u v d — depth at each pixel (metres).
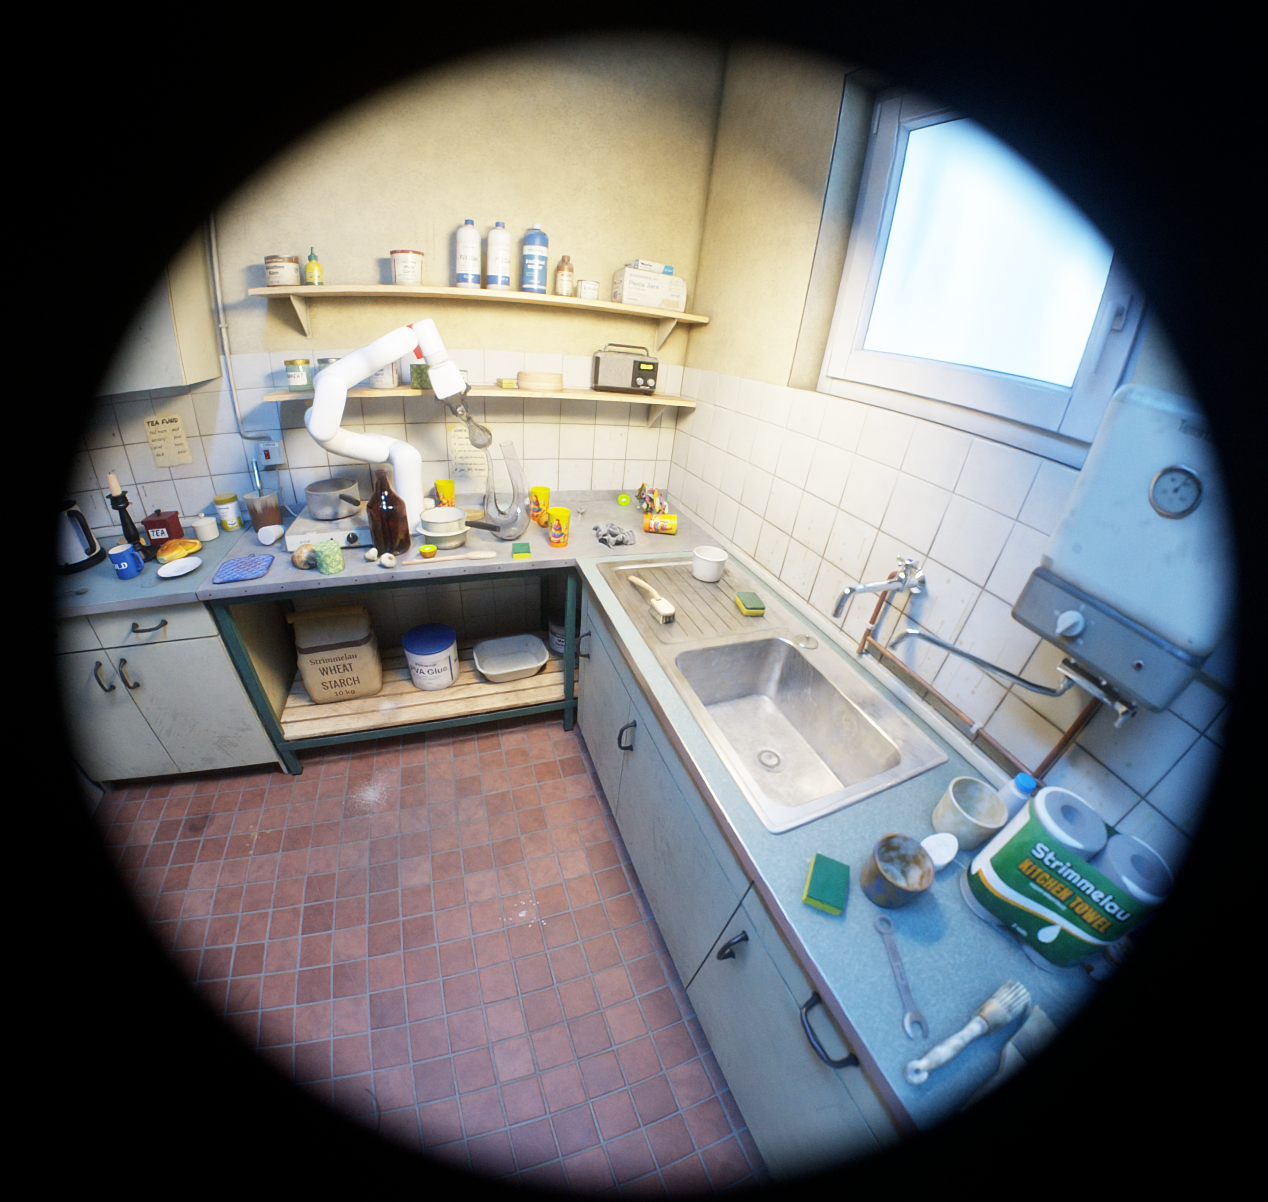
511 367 1.638
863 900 0.622
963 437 0.841
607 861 1.506
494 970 1.152
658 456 2.070
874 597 1.121
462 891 1.341
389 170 1.134
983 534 0.833
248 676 1.316
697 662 1.169
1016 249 0.738
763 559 1.543
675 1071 0.979
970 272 0.845
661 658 1.095
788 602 1.425
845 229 1.100
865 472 1.097
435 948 1.175
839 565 1.223
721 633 1.234
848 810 0.768
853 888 0.639
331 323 1.323
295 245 1.148
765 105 1.125
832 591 1.259
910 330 1.026
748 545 1.615
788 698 1.241
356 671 1.652
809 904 0.613
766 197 1.229
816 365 1.314
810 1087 0.593
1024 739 0.784
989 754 0.856
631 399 1.687
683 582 1.467
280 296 1.169
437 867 1.396
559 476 1.949
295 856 1.319
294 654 1.833
